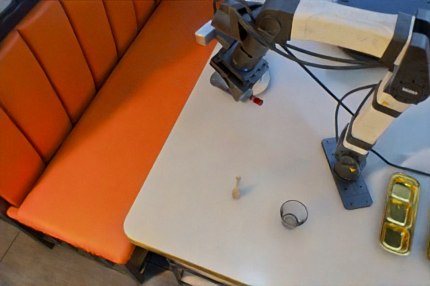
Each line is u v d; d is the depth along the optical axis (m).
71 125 1.415
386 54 0.575
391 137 0.997
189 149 0.984
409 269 0.815
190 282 1.221
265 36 0.636
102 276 1.535
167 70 1.518
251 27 0.627
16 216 1.219
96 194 1.231
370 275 0.809
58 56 1.192
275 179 0.936
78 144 1.342
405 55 0.550
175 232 0.867
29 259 1.574
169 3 1.750
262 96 1.075
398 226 0.852
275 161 0.963
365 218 0.878
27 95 1.109
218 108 1.054
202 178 0.939
